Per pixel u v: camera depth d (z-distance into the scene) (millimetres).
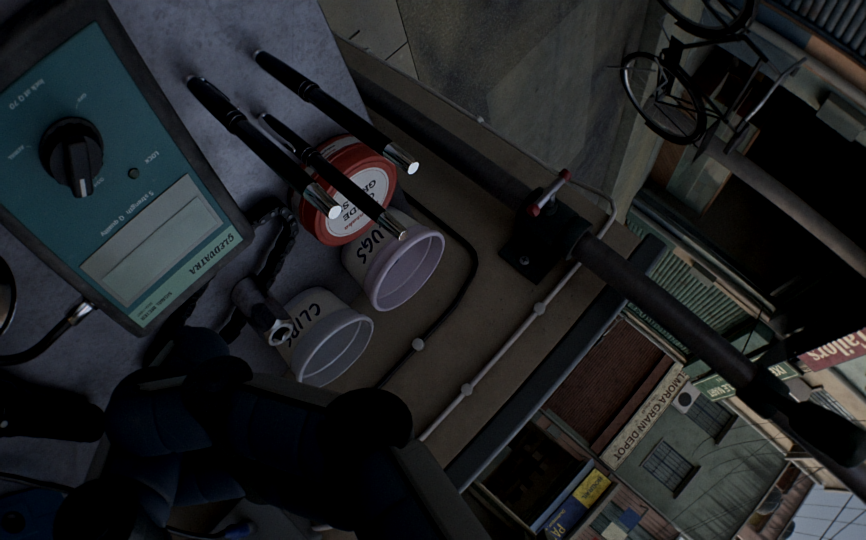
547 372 519
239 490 89
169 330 347
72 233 192
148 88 188
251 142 213
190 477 86
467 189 613
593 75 2848
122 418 73
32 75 145
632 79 3451
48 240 184
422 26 1481
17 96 145
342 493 66
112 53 166
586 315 534
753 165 3313
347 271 523
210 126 276
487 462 498
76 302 234
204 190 237
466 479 493
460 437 511
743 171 3345
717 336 433
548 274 558
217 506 521
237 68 264
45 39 143
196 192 233
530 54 2110
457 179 620
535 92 2404
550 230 494
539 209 460
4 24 142
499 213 594
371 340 564
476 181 544
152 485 75
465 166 544
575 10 2138
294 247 424
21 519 288
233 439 74
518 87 2235
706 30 2155
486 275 570
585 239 487
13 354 222
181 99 248
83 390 317
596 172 4454
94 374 318
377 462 65
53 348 273
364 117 383
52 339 228
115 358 327
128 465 74
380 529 59
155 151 205
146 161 204
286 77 250
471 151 545
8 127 148
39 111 155
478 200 605
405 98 680
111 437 73
